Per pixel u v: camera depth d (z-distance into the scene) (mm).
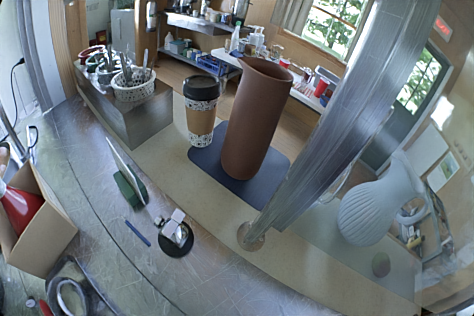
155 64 2683
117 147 366
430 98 1228
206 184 375
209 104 351
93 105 430
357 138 120
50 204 153
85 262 196
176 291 224
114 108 313
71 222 212
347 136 125
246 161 340
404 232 941
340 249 338
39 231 130
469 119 581
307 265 303
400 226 974
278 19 1835
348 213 320
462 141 676
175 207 320
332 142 131
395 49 69
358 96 101
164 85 398
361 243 294
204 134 404
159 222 252
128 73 287
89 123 386
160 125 430
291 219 218
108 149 355
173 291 223
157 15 2211
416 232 892
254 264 288
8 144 178
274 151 493
